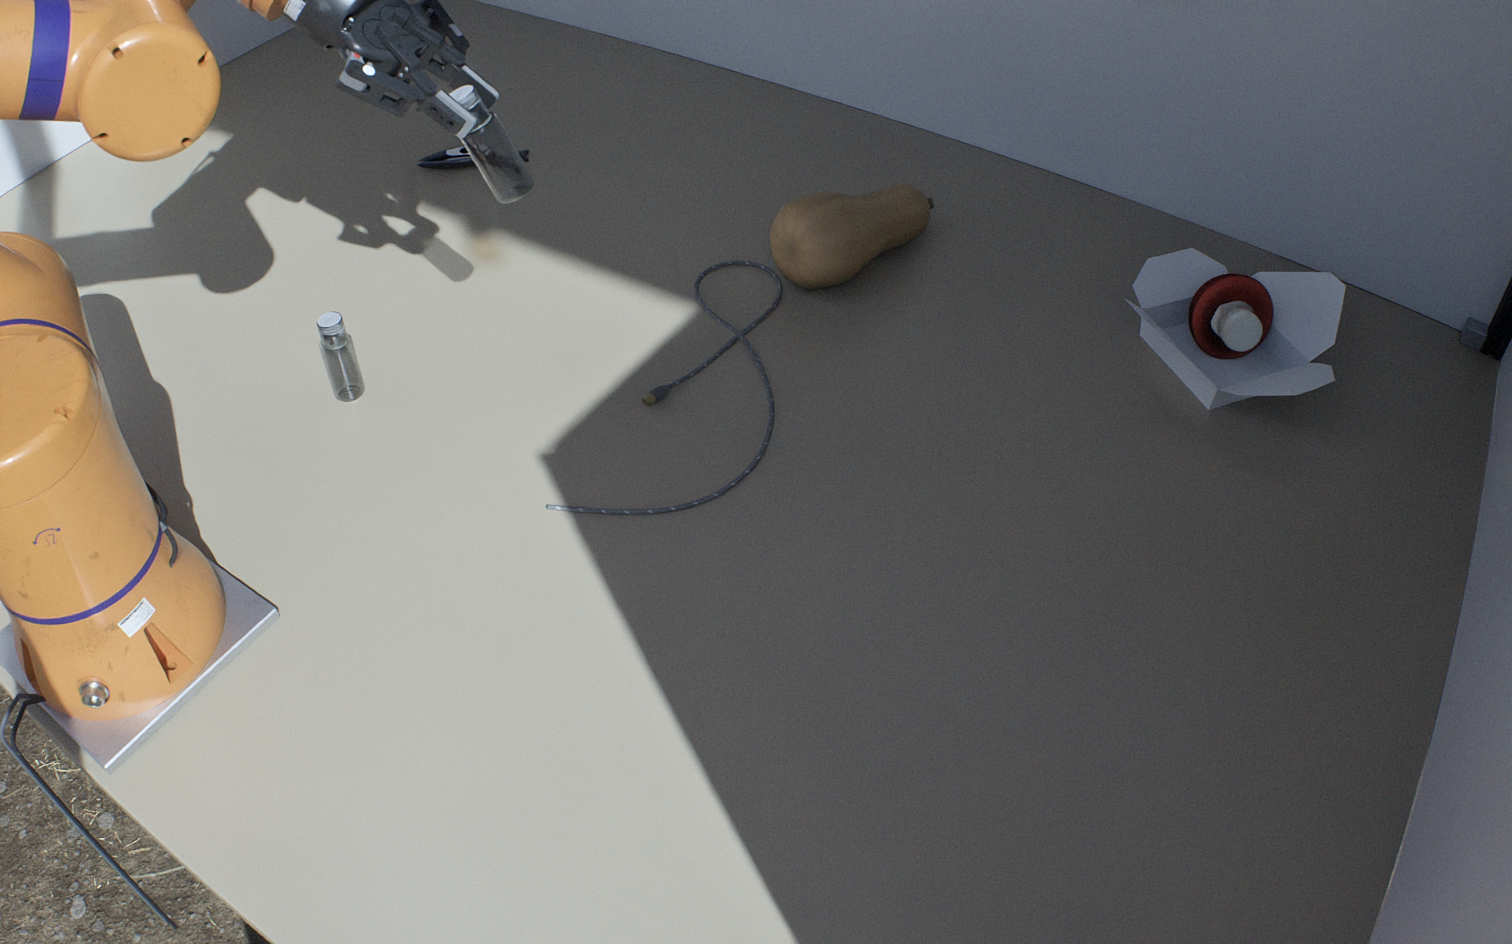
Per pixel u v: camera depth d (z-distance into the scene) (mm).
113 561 833
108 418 815
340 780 883
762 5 1620
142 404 1194
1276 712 928
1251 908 801
